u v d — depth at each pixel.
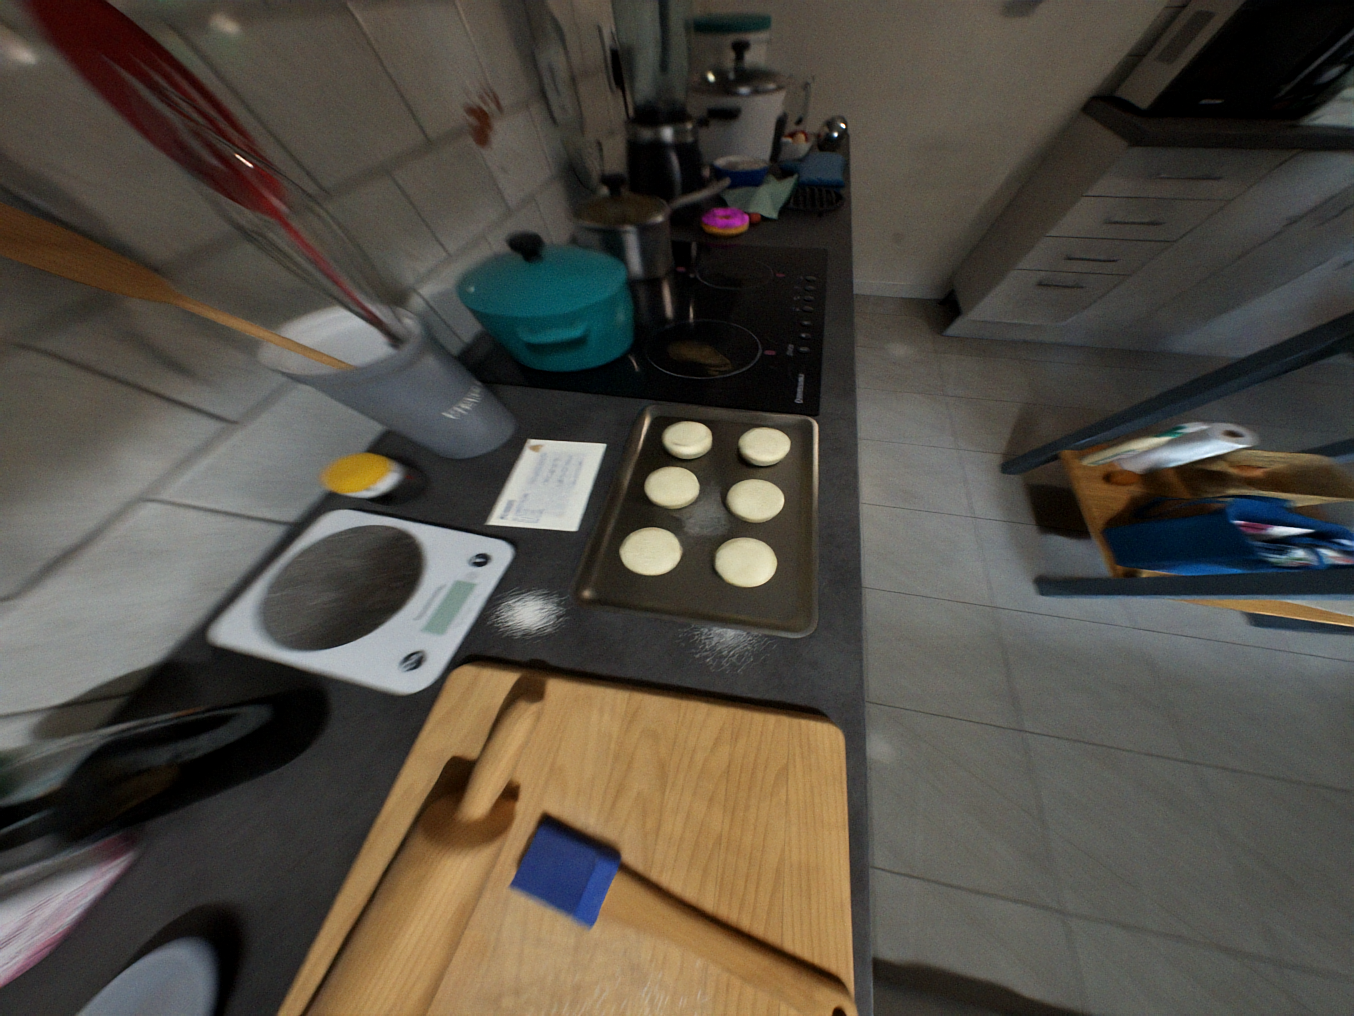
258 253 0.274
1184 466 1.056
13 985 0.188
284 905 0.203
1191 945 0.717
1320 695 0.948
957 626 1.063
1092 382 1.642
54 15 0.153
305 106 0.281
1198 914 0.739
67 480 0.216
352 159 0.319
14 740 0.218
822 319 0.506
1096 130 1.183
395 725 0.250
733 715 0.235
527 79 0.493
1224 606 0.860
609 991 0.173
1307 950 0.710
